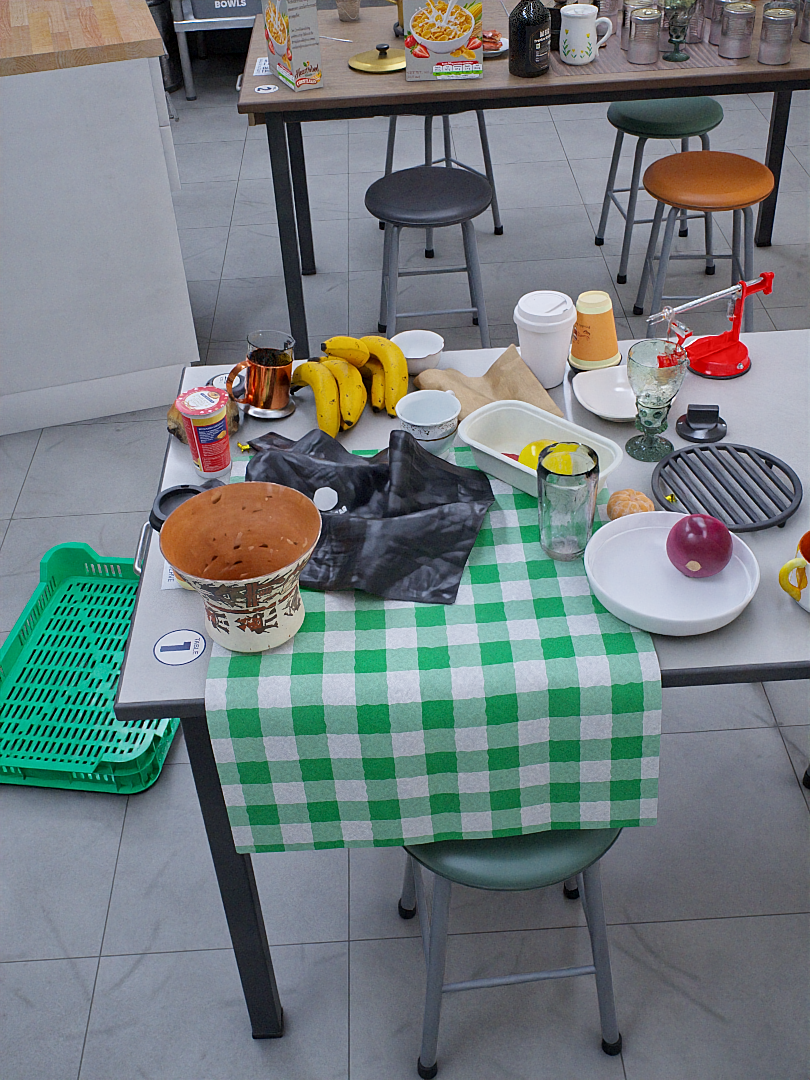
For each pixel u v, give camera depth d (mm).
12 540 2862
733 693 2373
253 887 1661
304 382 1798
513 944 1966
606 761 1411
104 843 2162
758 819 2136
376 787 1420
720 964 1921
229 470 1703
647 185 3152
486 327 3279
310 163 4593
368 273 3856
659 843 2106
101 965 1972
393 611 1452
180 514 1390
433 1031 1744
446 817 1466
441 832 1482
